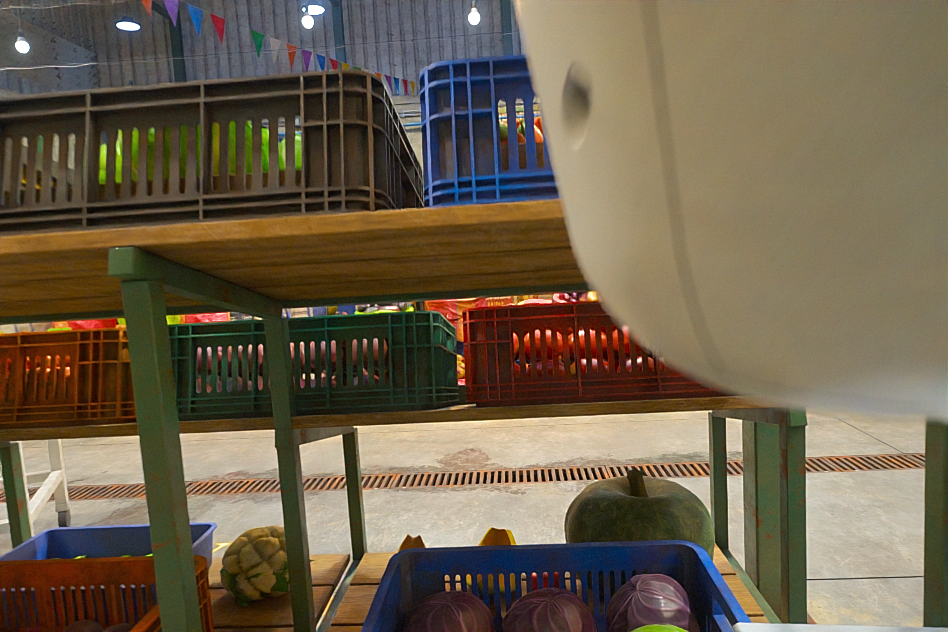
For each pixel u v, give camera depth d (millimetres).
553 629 926
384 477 2424
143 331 655
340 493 2264
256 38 6197
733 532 1783
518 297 5366
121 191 691
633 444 2608
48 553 1447
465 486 2257
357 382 1099
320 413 1081
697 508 1174
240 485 2413
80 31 9874
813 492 2021
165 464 669
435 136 676
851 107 75
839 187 81
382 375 1076
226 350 1102
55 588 1115
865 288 89
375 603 918
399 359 1078
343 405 1075
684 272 105
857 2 68
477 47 9757
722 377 127
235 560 1232
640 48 86
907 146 75
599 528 1139
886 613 1367
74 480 2589
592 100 99
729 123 83
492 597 1222
